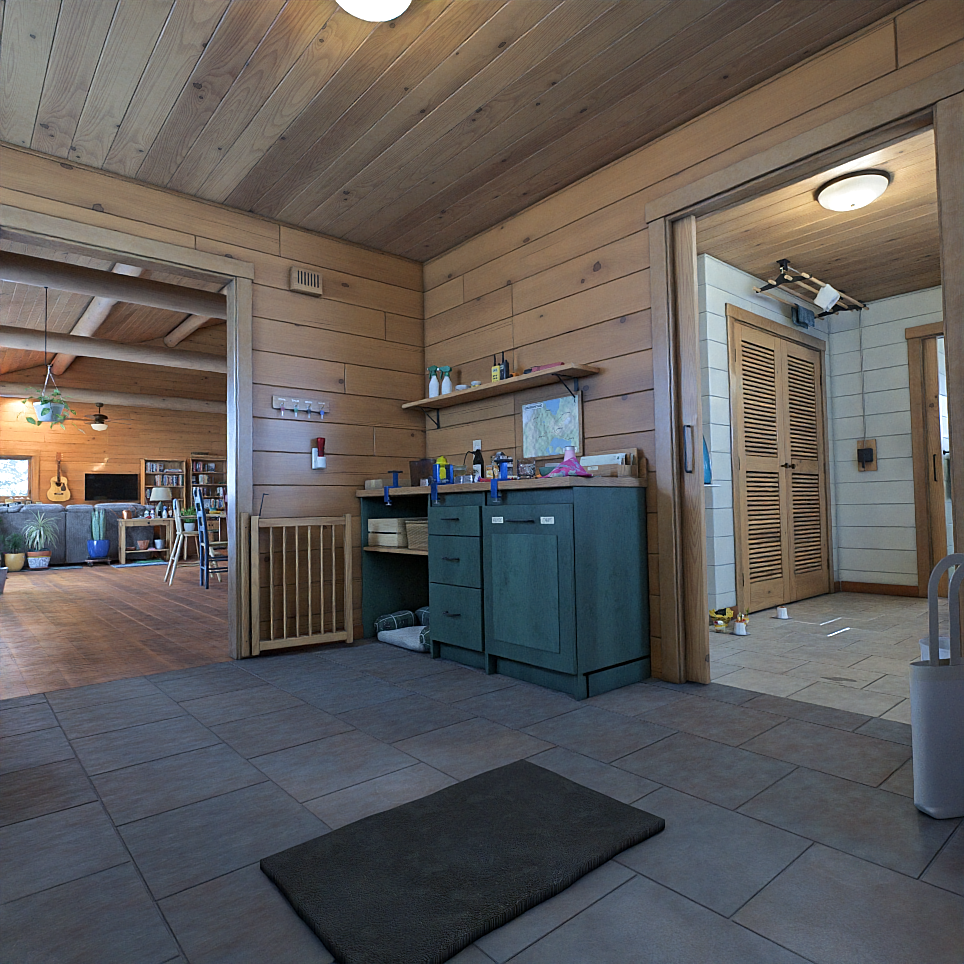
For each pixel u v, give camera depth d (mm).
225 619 4560
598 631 2591
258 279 3473
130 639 3900
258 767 1912
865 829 1480
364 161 2971
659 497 2780
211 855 1425
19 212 2760
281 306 3554
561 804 1611
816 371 5242
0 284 6948
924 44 2045
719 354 4208
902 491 5028
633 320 2913
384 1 1928
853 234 3895
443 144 2845
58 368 12037
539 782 1735
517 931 1150
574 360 3187
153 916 1213
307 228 3666
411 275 4150
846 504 5346
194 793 1743
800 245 4049
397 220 3588
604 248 3046
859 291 4966
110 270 7795
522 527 2718
